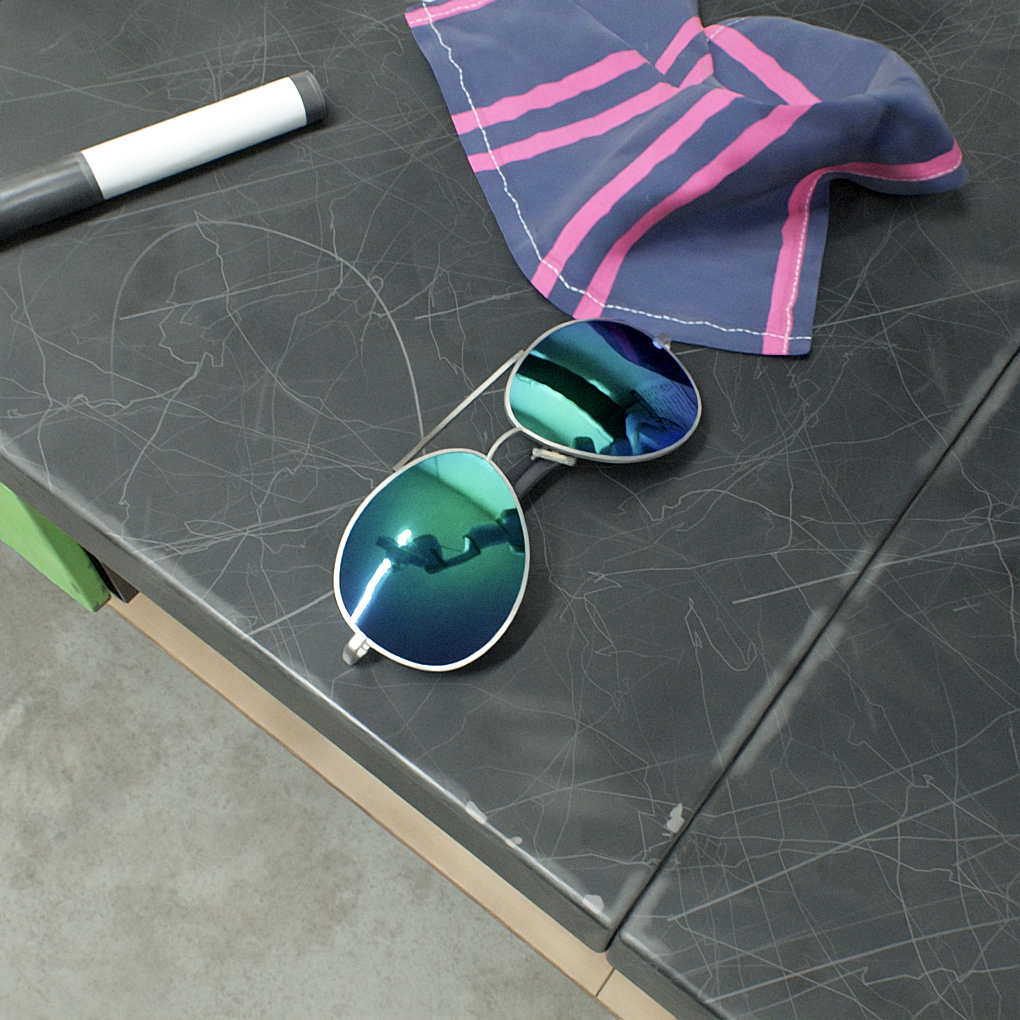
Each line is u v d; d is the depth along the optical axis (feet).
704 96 1.248
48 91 1.460
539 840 1.032
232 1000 3.653
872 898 1.017
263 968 3.700
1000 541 1.192
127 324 1.292
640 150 1.278
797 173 1.290
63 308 1.299
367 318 1.306
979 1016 0.975
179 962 3.702
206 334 1.289
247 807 3.941
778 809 1.052
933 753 1.082
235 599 1.136
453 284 1.333
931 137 1.297
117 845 3.870
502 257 1.355
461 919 3.787
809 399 1.270
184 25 1.525
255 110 1.384
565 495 1.203
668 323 1.309
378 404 1.251
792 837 1.040
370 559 1.088
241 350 1.280
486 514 1.101
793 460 1.232
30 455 1.207
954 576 1.171
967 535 1.194
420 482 1.111
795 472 1.225
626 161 1.284
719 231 1.363
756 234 1.374
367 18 1.543
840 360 1.297
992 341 1.315
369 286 1.328
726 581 1.161
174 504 1.184
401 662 1.071
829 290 1.344
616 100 1.440
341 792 3.441
